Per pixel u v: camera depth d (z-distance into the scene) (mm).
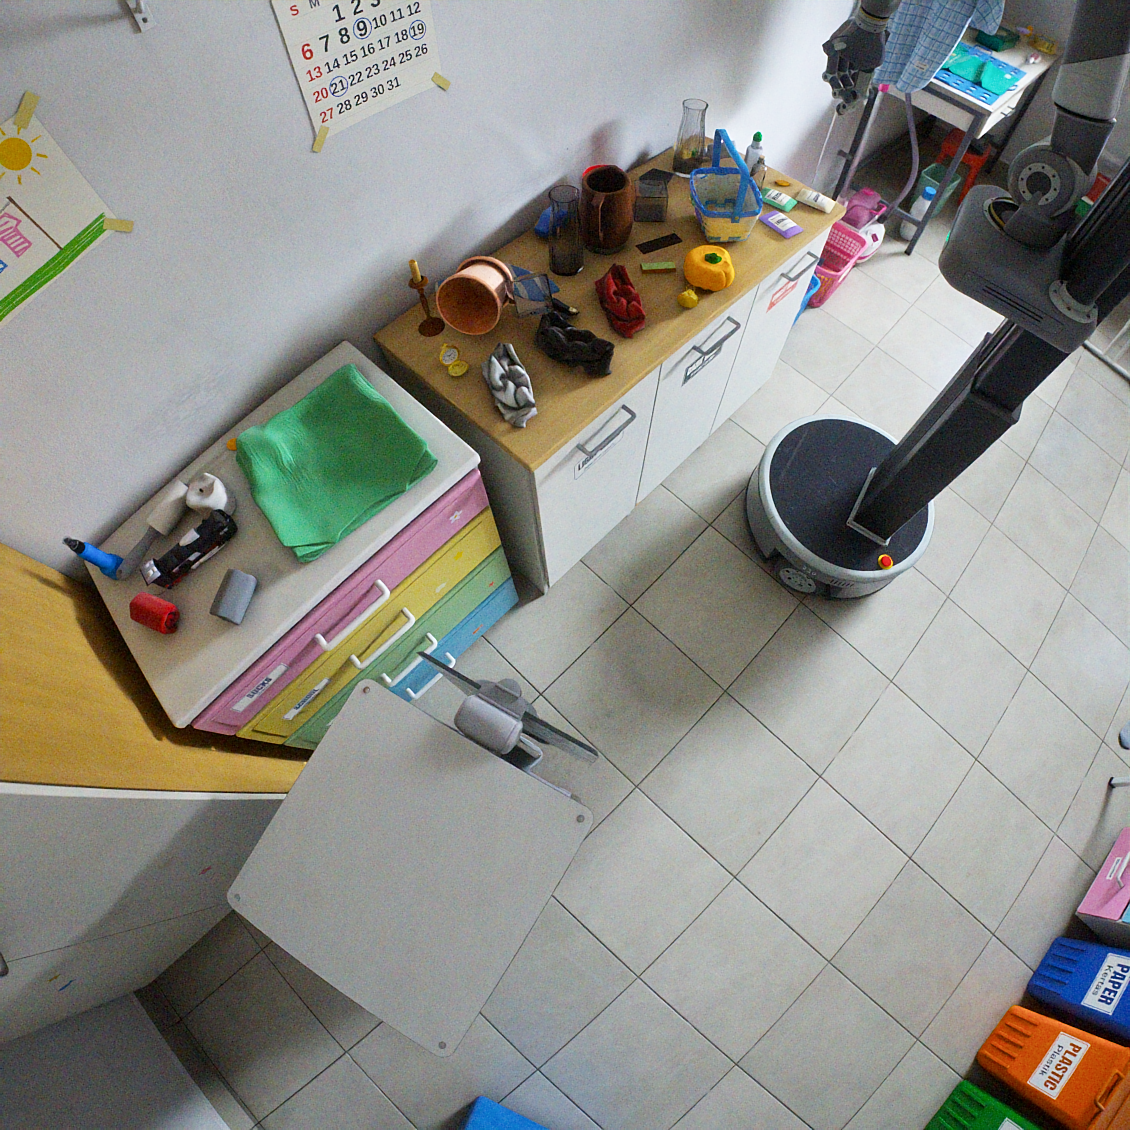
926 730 1642
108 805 668
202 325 920
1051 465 1982
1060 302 716
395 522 1007
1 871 561
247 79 675
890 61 1414
